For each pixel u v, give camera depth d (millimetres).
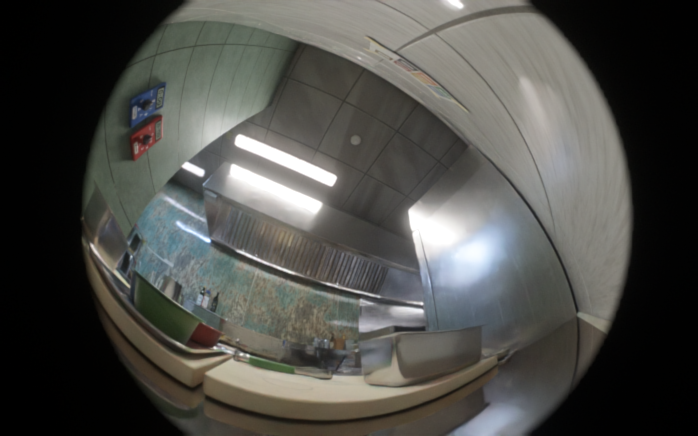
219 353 236
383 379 225
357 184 2155
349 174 2055
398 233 2738
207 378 69
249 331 1391
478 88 131
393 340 250
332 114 1573
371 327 2461
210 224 1768
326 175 1965
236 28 313
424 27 80
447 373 230
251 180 1678
